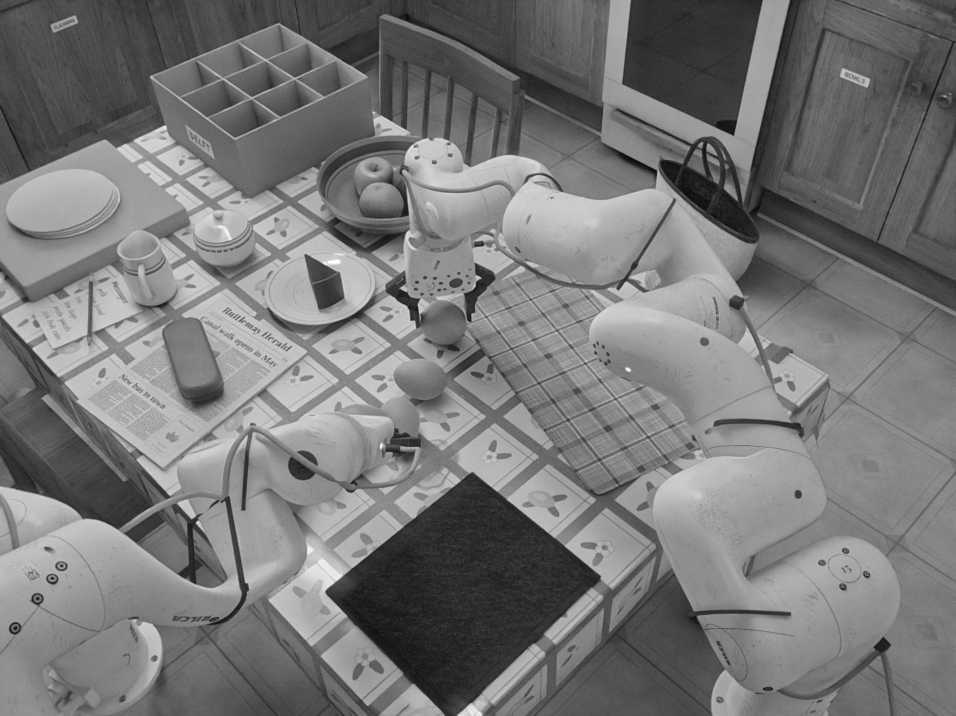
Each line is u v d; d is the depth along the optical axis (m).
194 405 1.356
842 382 2.360
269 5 2.997
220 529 0.800
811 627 0.777
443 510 1.226
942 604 1.942
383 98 1.997
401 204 1.594
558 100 3.173
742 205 2.502
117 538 0.697
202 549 1.272
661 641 1.902
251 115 1.714
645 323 0.861
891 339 2.457
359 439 0.884
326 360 1.422
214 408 1.352
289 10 3.054
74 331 1.470
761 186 2.738
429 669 1.079
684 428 1.311
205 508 0.802
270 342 1.439
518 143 1.790
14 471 1.828
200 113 1.658
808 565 0.809
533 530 1.202
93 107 2.749
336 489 0.804
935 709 1.795
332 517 1.227
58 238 1.574
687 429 1.310
